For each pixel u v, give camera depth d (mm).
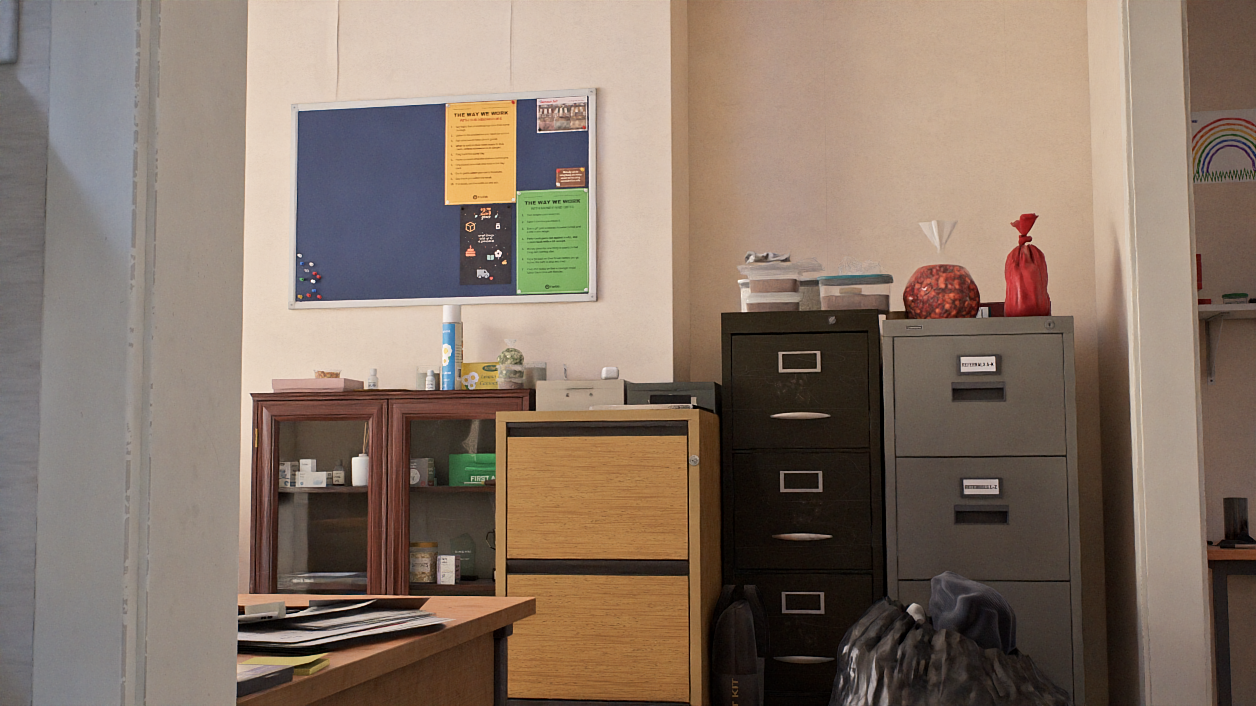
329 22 4262
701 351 4334
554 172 4092
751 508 3664
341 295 4178
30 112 905
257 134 4276
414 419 3837
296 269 4210
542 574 3342
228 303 977
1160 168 3452
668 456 3311
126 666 850
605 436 3342
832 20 4343
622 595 3305
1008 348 3572
